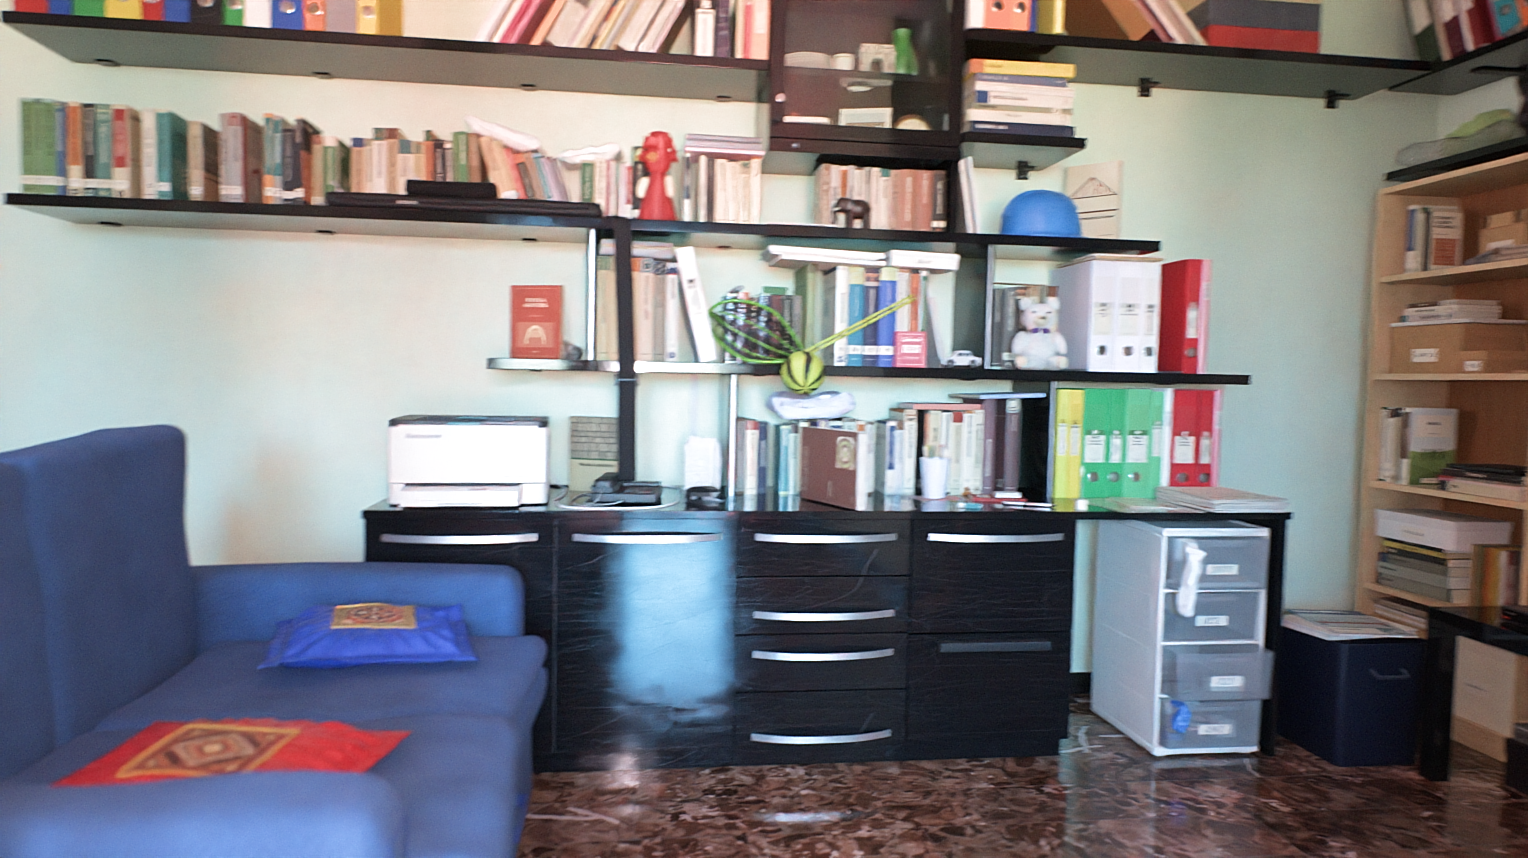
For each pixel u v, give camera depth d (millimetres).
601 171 2747
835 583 2513
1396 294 3166
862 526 2514
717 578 2471
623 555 2436
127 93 2743
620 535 2432
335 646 1871
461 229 2695
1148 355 2883
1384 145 3262
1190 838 2207
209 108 2774
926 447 2813
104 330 2772
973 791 2437
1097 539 3210
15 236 2727
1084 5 2883
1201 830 2248
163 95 2756
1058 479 2869
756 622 2492
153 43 2539
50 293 2748
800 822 2247
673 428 3003
